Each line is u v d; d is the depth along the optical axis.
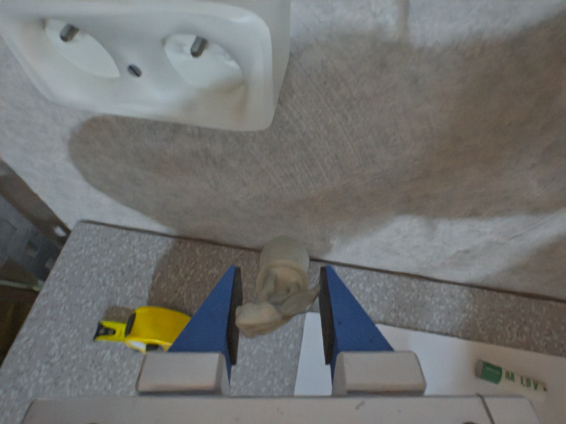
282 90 0.214
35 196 0.382
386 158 0.245
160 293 0.362
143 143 0.278
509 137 0.213
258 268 0.374
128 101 0.178
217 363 0.110
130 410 0.092
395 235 0.321
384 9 0.167
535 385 0.304
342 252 0.363
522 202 0.257
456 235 0.304
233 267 0.148
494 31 0.166
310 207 0.308
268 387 0.320
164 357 0.111
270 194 0.303
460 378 0.321
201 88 0.182
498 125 0.207
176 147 0.275
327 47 0.187
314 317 0.347
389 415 0.091
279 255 0.182
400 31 0.174
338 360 0.112
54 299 0.359
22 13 0.148
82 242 0.389
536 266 0.321
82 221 0.412
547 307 0.354
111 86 0.183
